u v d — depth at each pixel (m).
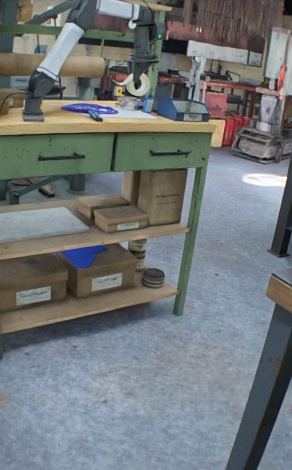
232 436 1.565
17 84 5.850
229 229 3.392
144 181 2.004
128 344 2.001
